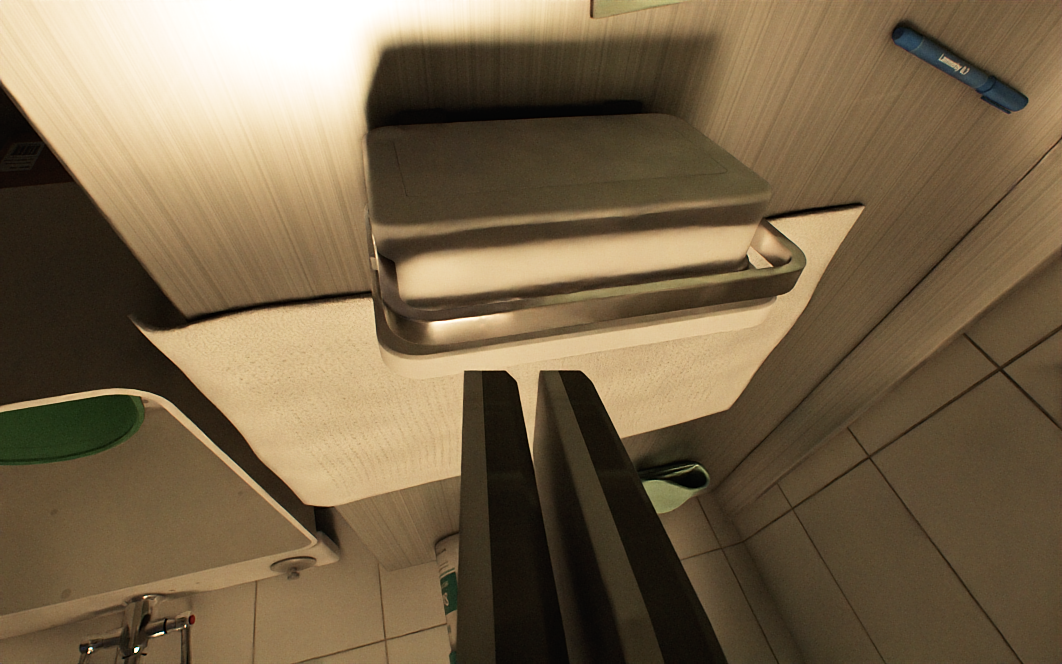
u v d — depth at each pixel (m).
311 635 0.795
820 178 0.332
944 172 0.360
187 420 0.433
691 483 0.787
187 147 0.215
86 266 0.469
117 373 0.389
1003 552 0.475
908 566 0.581
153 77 0.191
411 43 0.205
